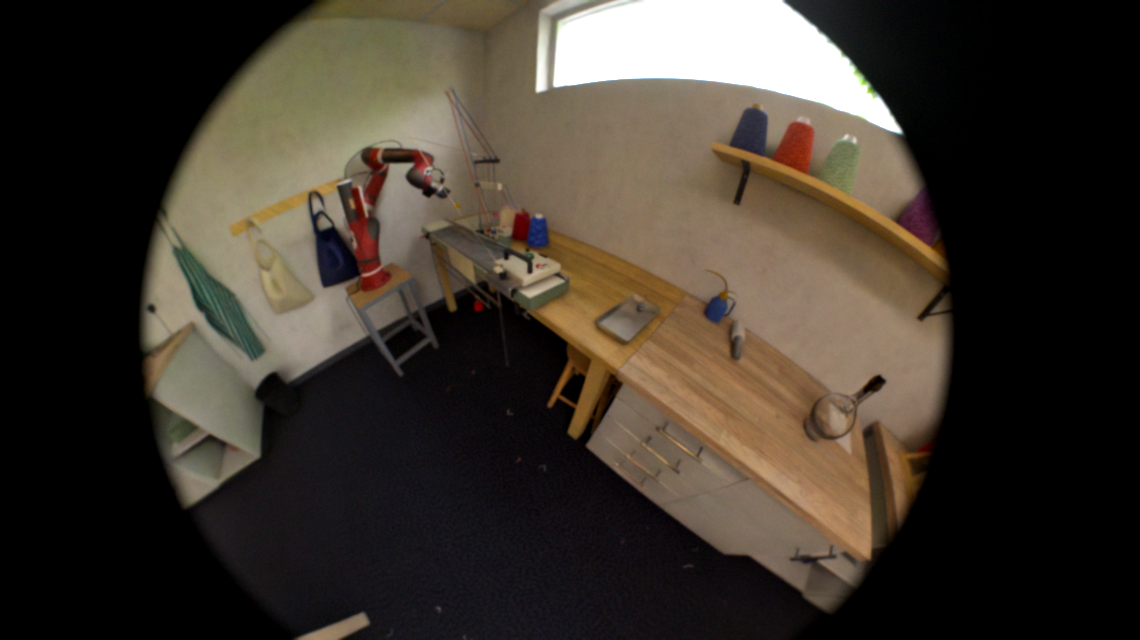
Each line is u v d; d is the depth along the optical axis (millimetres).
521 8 478
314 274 989
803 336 524
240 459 528
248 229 519
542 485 945
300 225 780
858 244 270
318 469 771
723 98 369
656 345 630
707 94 394
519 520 807
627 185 835
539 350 1602
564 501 886
